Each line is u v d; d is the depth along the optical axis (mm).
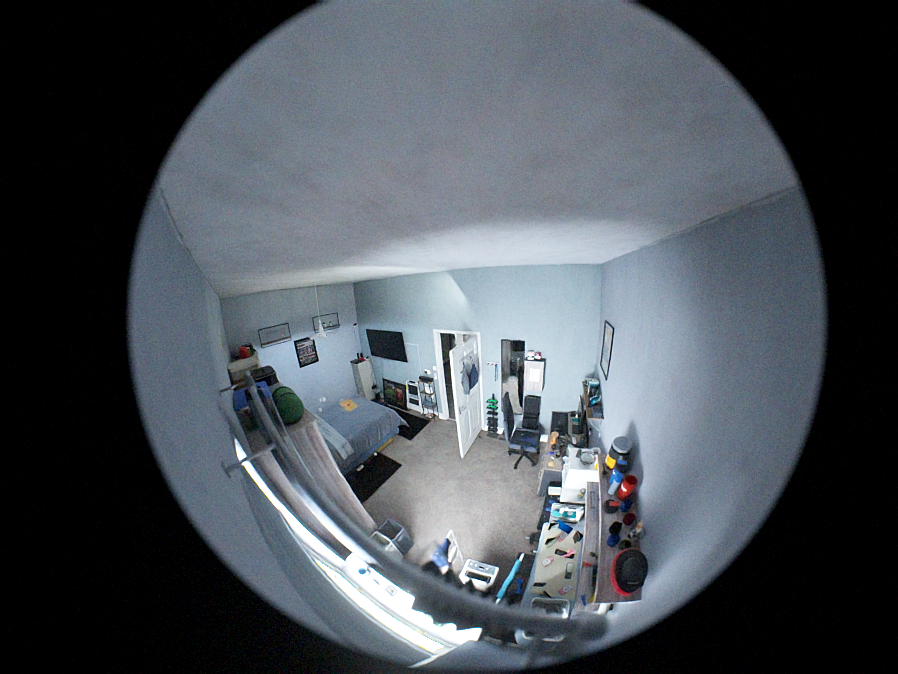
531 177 388
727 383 310
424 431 3677
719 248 352
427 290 3639
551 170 349
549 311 2854
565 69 104
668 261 733
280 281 1703
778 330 135
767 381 153
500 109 185
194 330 273
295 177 237
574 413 2909
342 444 2385
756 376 195
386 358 4346
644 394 960
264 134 108
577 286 2628
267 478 586
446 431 3695
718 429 299
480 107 182
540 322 2937
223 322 1766
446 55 96
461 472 2670
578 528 1025
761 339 192
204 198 123
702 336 477
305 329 3407
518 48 87
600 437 1776
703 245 439
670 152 184
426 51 87
